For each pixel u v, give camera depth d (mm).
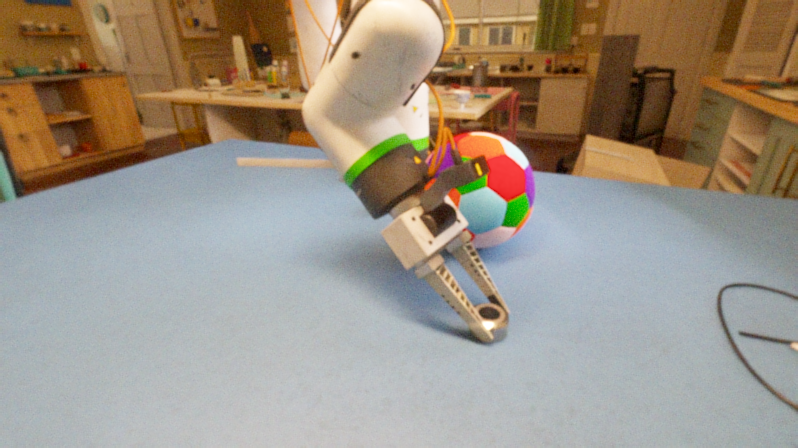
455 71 3439
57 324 505
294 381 411
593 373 412
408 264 449
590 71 4541
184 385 409
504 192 556
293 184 989
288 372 422
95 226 781
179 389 405
